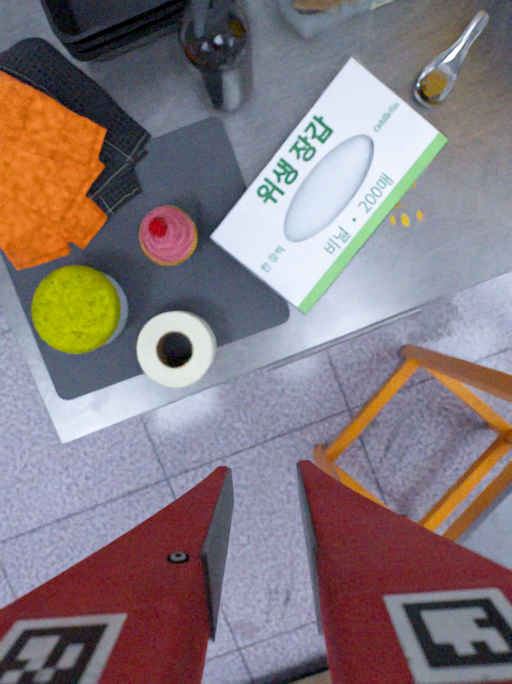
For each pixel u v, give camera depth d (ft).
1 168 1.647
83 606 0.268
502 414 4.902
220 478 0.490
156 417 4.962
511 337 4.829
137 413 1.944
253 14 1.797
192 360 1.772
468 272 1.872
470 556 0.289
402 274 1.876
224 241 1.735
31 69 1.680
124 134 1.795
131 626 0.247
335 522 0.355
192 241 1.752
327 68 1.810
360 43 1.800
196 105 1.830
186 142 1.835
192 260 1.876
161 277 1.884
